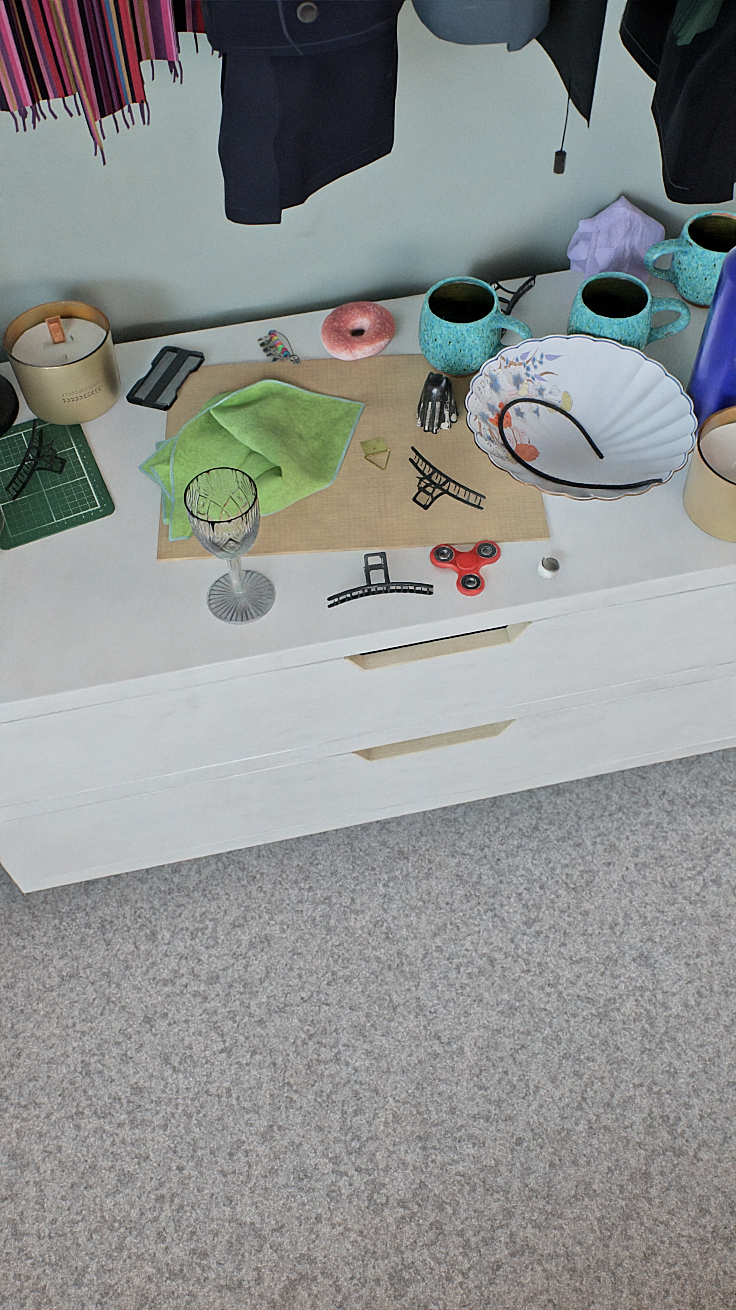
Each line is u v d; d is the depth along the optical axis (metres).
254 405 1.266
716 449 1.155
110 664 1.113
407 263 1.430
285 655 1.123
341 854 1.602
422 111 1.263
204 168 1.265
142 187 1.268
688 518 1.195
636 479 1.175
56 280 1.344
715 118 0.809
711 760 1.667
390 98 0.824
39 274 1.332
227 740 1.239
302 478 1.192
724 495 1.118
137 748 1.213
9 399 1.297
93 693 1.107
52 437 1.286
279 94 0.762
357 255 1.404
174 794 1.316
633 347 1.273
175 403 1.309
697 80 0.805
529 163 1.347
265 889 1.576
